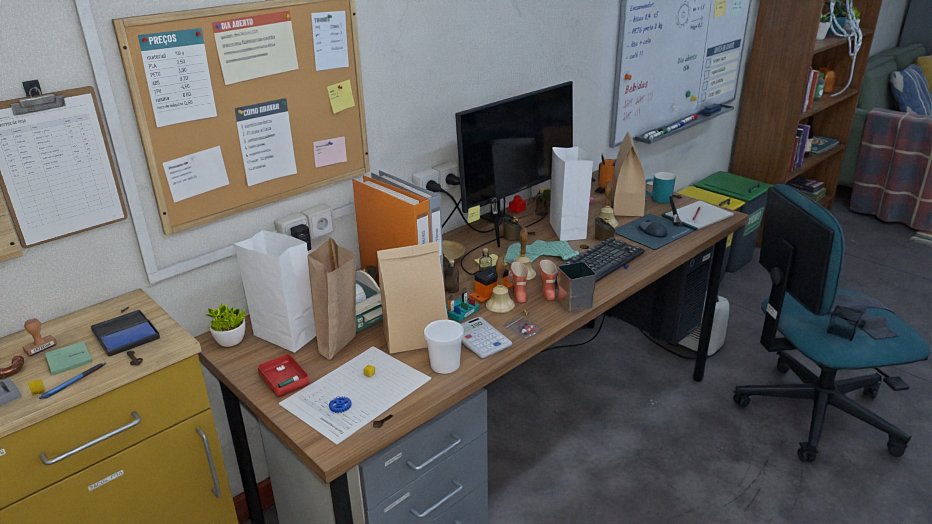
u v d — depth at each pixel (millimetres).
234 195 1848
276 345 1842
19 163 1477
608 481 2384
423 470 1746
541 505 2296
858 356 2284
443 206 2425
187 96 1675
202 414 1617
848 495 2312
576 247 2315
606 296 2035
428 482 1778
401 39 2070
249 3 1701
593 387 2833
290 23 1796
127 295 1730
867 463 2438
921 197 3954
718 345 2984
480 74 2339
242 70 1746
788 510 2261
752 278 3595
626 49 2830
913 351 2307
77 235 1621
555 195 2359
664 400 2754
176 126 1683
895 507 2264
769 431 2588
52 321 1630
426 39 2134
